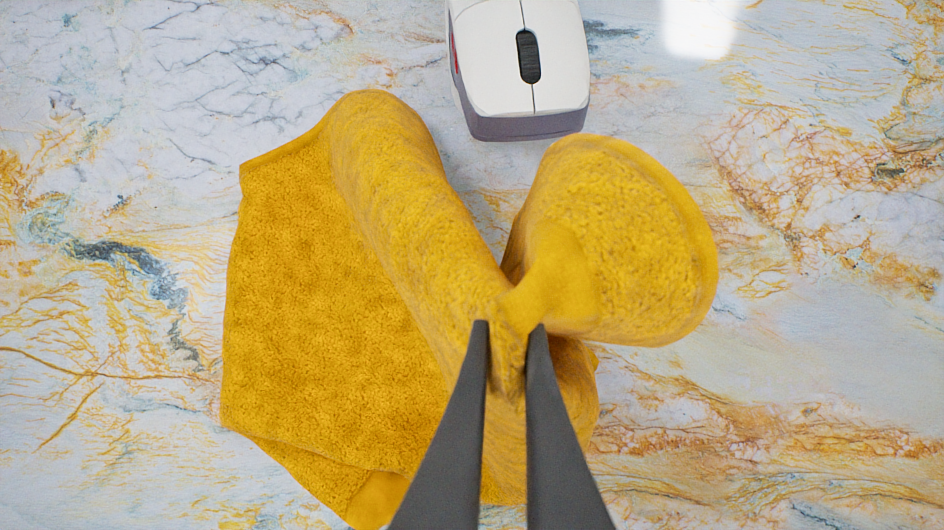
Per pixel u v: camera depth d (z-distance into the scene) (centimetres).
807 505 34.1
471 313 14.5
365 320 31.4
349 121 27.6
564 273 13.2
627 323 14.9
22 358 32.9
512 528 33.2
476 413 11.1
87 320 33.2
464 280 15.3
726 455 34.2
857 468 34.5
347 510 30.0
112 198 34.0
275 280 32.5
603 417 34.1
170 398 33.0
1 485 32.2
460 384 11.7
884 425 34.8
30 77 34.4
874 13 37.4
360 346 31.4
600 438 34.0
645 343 17.5
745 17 36.9
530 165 35.4
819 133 36.4
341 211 33.2
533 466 10.3
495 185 35.1
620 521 33.5
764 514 34.0
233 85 35.0
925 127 36.8
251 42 35.3
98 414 32.8
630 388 34.3
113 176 34.1
